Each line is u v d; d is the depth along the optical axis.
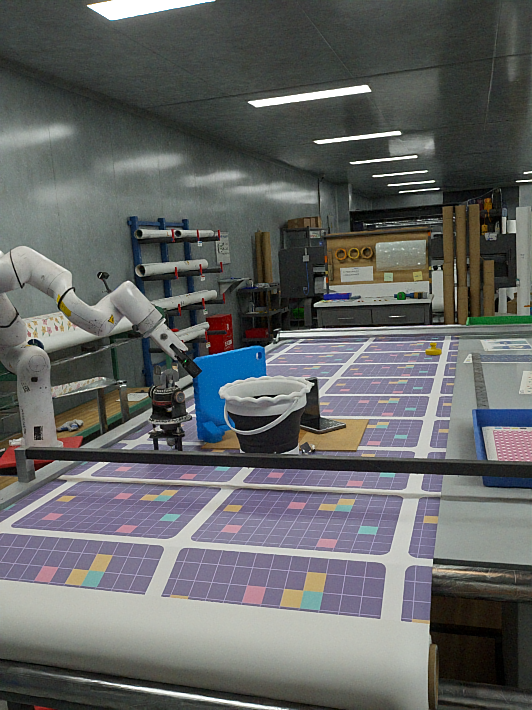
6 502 1.459
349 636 0.989
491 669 1.816
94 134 5.866
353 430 1.854
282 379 1.720
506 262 7.872
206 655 1.022
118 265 6.232
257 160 10.348
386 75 5.928
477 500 1.318
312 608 1.044
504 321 3.795
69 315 1.715
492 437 1.697
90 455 1.546
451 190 21.098
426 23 4.566
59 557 1.235
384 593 1.042
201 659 1.023
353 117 7.808
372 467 1.347
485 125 9.044
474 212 5.616
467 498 1.332
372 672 0.946
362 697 0.949
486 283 5.689
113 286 6.140
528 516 1.228
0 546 1.287
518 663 1.196
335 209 16.247
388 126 8.588
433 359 2.872
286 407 1.549
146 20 4.140
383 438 1.774
